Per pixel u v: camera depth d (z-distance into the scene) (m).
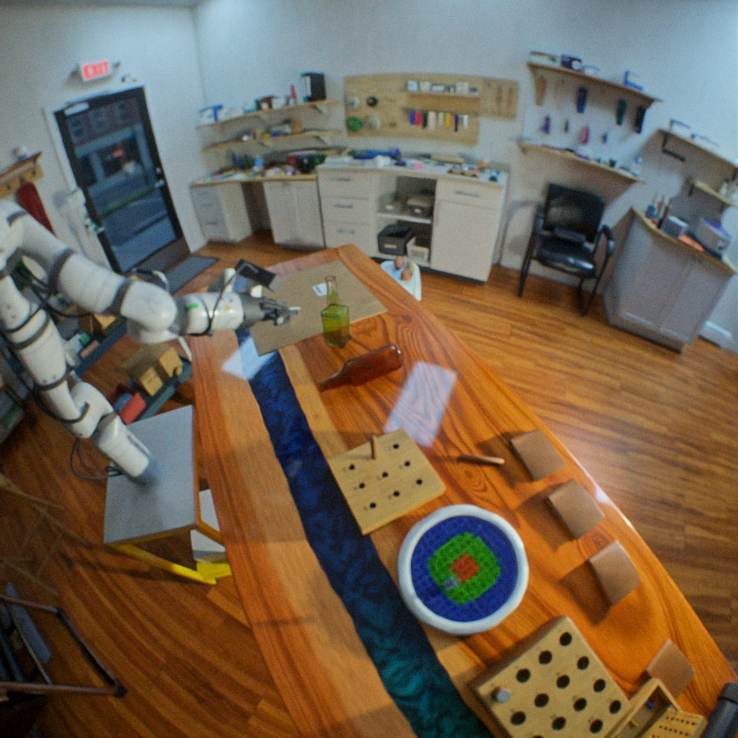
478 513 0.566
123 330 1.234
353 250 1.364
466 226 2.153
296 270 1.259
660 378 1.785
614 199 1.876
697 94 0.918
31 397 1.827
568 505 0.562
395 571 0.520
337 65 1.940
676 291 1.649
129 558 1.117
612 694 0.269
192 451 0.783
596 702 0.268
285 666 0.399
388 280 1.174
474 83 1.715
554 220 2.120
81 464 1.443
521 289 2.325
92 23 0.952
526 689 0.315
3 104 0.783
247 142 2.548
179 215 2.957
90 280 0.335
